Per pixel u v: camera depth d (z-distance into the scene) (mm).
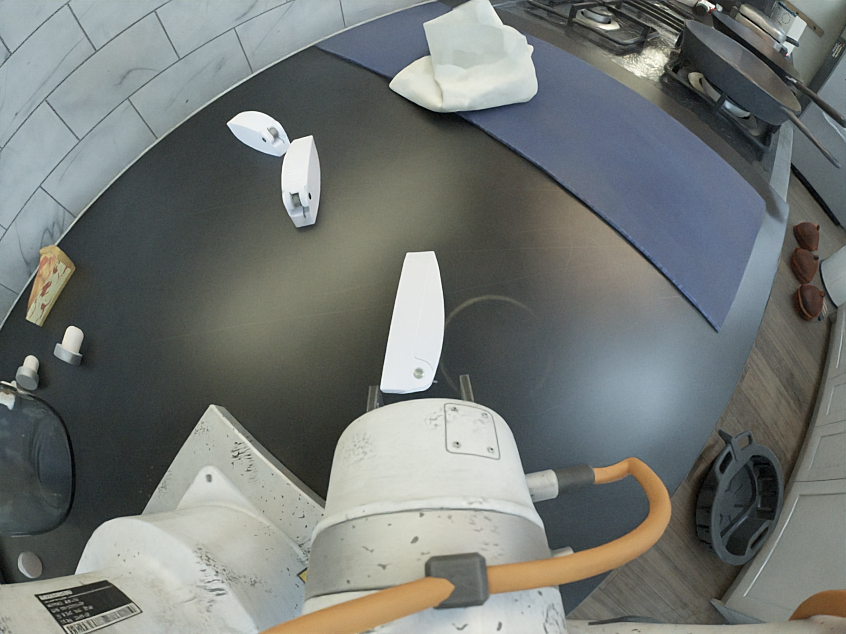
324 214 259
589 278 231
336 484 110
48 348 232
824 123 985
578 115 290
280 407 209
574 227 246
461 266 238
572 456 191
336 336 224
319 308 231
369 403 151
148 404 211
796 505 684
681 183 259
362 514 80
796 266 1175
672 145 278
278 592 116
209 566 96
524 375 210
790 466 885
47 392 215
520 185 262
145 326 233
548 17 423
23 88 128
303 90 327
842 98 711
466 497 81
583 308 223
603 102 300
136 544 96
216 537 119
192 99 319
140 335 231
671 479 179
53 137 200
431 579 54
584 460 189
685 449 185
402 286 206
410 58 334
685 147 278
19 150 168
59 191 248
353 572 66
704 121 326
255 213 264
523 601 59
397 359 194
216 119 324
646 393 201
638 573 850
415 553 67
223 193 276
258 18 291
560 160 266
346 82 327
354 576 65
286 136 279
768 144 299
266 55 343
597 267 234
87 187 280
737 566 778
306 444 200
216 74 316
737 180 264
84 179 270
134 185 298
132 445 199
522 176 265
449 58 270
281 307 233
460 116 293
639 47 398
